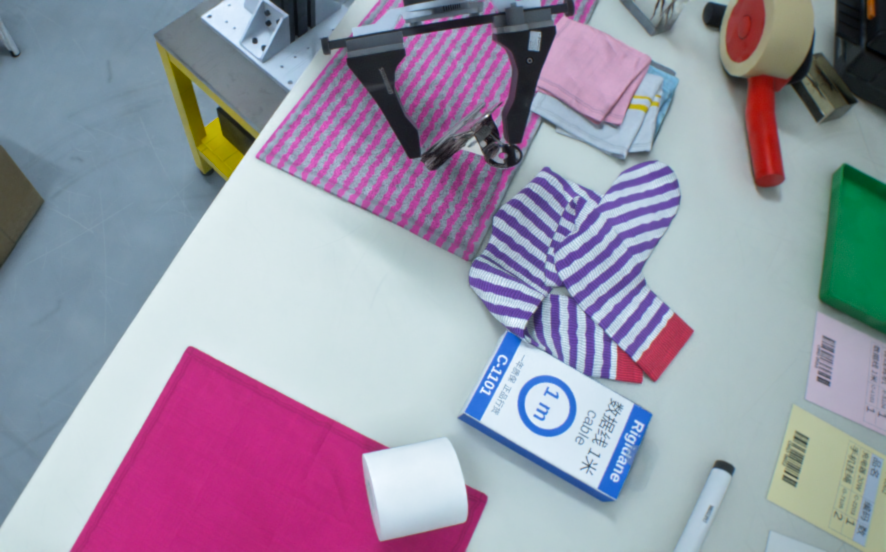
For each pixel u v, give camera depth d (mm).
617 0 657
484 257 514
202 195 1473
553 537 425
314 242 534
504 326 498
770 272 510
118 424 469
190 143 1384
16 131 1572
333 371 485
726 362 476
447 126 577
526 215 526
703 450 446
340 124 580
